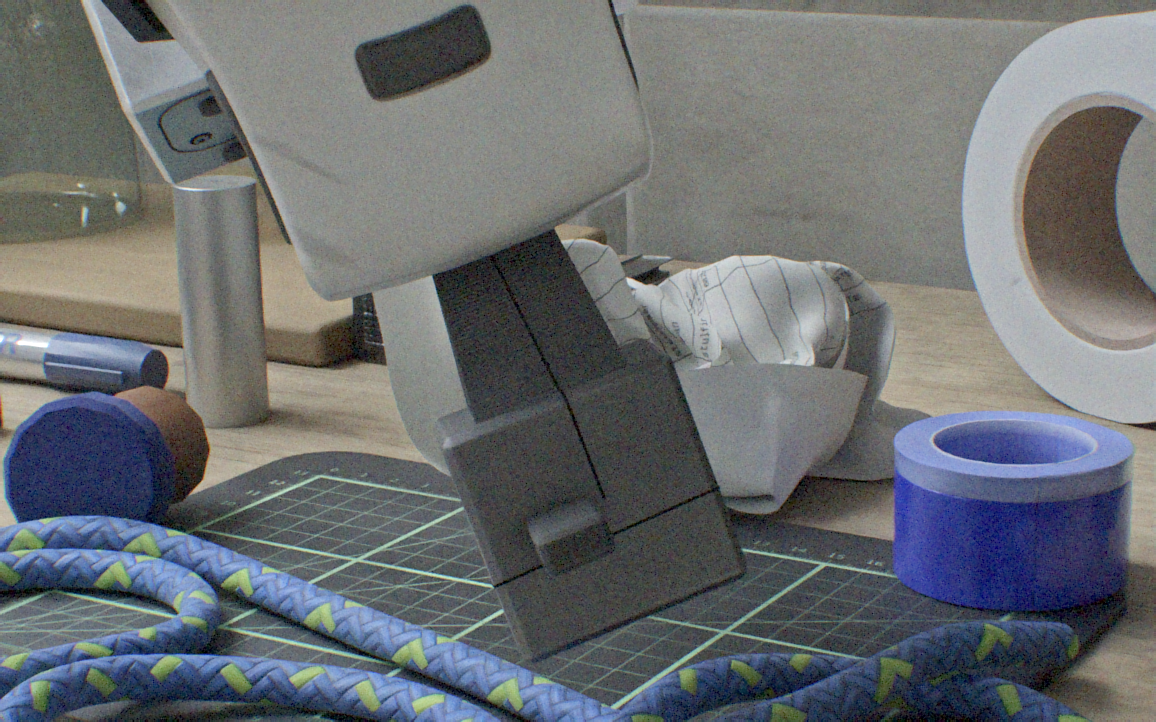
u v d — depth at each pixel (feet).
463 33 1.251
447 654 1.550
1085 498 1.665
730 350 1.991
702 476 1.297
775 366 1.918
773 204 2.931
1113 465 1.675
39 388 2.373
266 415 2.243
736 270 1.984
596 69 1.267
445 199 1.260
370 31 1.251
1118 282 2.275
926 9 2.767
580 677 1.575
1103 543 1.685
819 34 2.844
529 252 1.320
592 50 1.266
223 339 2.194
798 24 2.856
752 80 2.907
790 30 2.864
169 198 3.152
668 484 1.295
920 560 1.711
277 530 1.893
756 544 1.835
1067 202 2.263
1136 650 1.625
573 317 1.304
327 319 2.444
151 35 1.350
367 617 1.614
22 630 1.685
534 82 1.262
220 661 1.525
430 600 1.727
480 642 1.642
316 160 1.253
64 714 1.534
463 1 1.255
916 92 2.795
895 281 2.867
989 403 2.248
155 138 1.484
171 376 2.410
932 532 1.695
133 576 1.734
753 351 1.980
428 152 1.257
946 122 2.784
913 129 2.808
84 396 1.794
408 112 1.255
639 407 1.286
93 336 2.352
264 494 1.987
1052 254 2.248
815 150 2.883
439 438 1.303
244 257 2.185
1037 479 1.651
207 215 2.163
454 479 1.281
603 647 1.628
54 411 1.789
